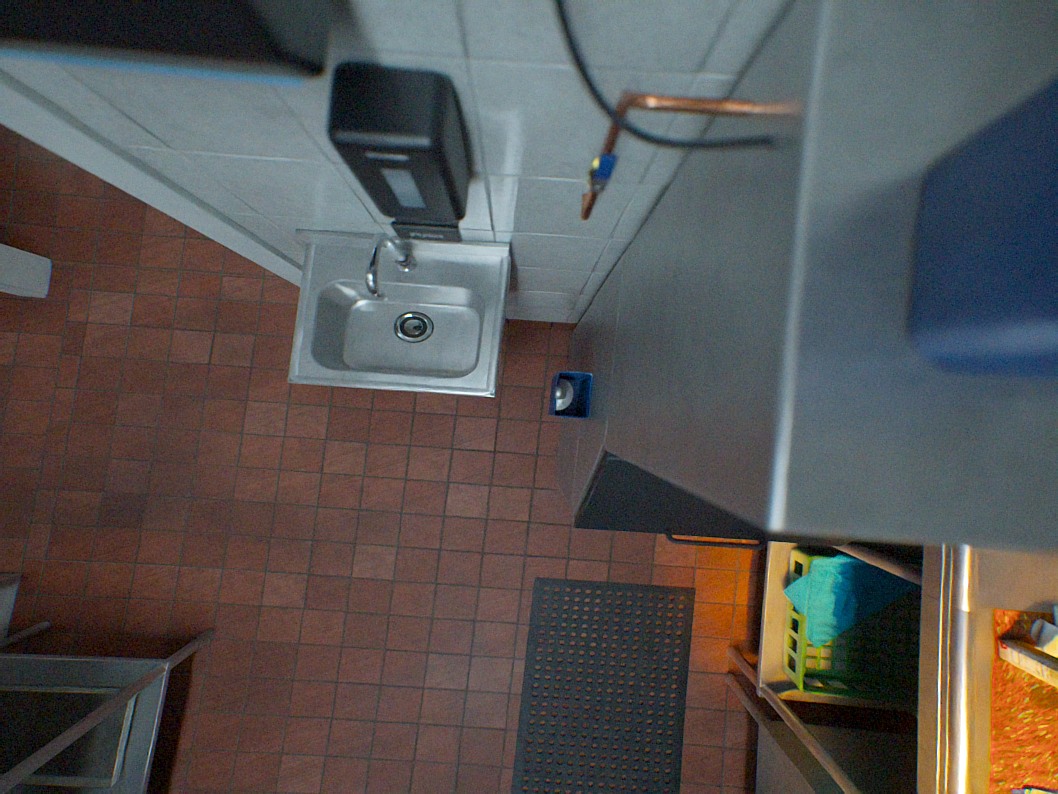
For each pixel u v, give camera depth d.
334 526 1.761
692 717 1.732
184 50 0.290
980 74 0.270
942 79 0.270
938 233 0.249
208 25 0.269
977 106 0.269
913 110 0.269
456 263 0.921
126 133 0.593
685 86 0.434
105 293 1.799
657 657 1.741
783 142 0.293
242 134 0.571
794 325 0.265
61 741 1.192
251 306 1.798
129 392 1.785
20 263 1.700
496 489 1.768
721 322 0.357
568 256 0.932
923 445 0.261
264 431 1.777
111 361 1.789
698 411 0.384
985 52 0.271
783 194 0.285
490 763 1.725
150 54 0.299
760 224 0.310
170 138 0.595
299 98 0.493
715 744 1.729
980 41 0.271
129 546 1.758
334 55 0.429
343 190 0.703
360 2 0.372
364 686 1.737
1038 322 0.194
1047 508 0.260
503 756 1.728
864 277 0.265
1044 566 0.870
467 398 1.783
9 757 1.475
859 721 1.734
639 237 0.682
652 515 0.954
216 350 1.790
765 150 0.316
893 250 0.266
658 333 0.528
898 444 0.261
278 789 1.721
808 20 0.284
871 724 1.734
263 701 1.735
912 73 0.270
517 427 1.778
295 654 1.741
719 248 0.376
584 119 0.492
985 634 0.864
